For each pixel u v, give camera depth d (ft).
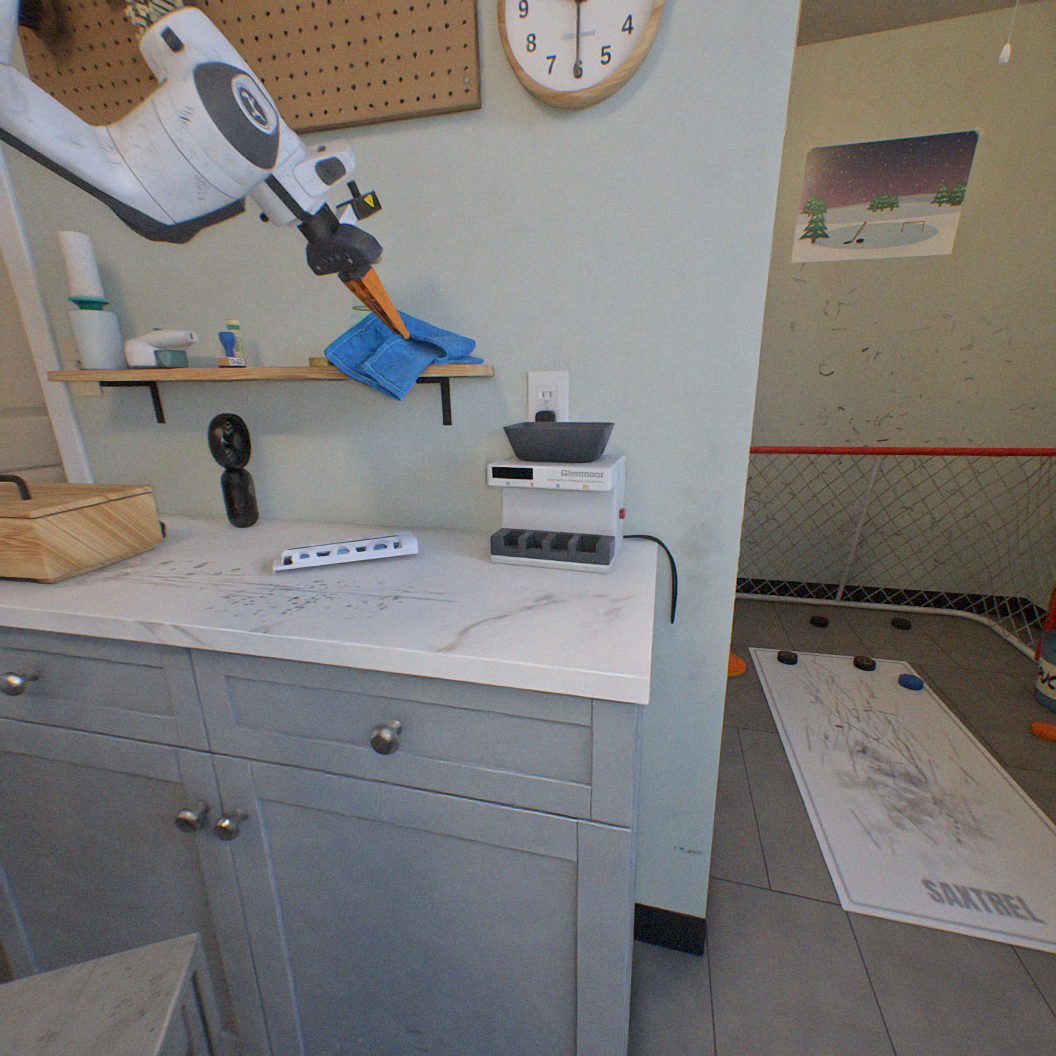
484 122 2.575
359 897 2.313
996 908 3.956
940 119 7.160
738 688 6.703
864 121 7.348
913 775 5.221
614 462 2.462
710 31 2.274
